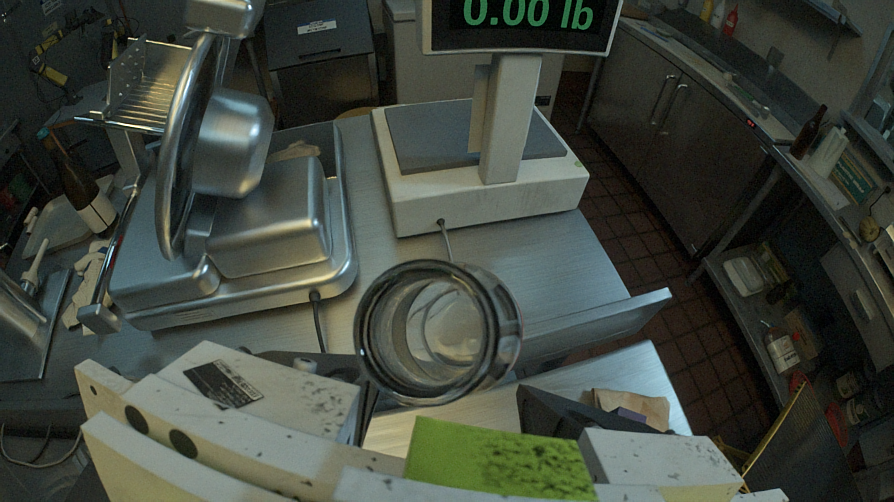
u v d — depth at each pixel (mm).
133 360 492
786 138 965
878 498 590
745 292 1308
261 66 2198
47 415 354
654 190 1782
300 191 488
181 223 494
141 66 495
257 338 529
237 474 51
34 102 1550
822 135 967
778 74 1096
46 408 338
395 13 1593
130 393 52
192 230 432
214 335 529
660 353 1448
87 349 494
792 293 1259
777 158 938
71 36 1375
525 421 125
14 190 1725
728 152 1221
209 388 63
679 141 1504
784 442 611
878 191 790
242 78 2222
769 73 1122
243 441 52
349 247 541
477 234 653
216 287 488
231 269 477
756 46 1293
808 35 924
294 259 495
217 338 526
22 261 616
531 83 432
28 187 1876
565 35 371
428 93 2044
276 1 1461
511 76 419
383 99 2638
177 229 455
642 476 61
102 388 63
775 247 1394
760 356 1183
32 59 864
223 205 475
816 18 823
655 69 1506
